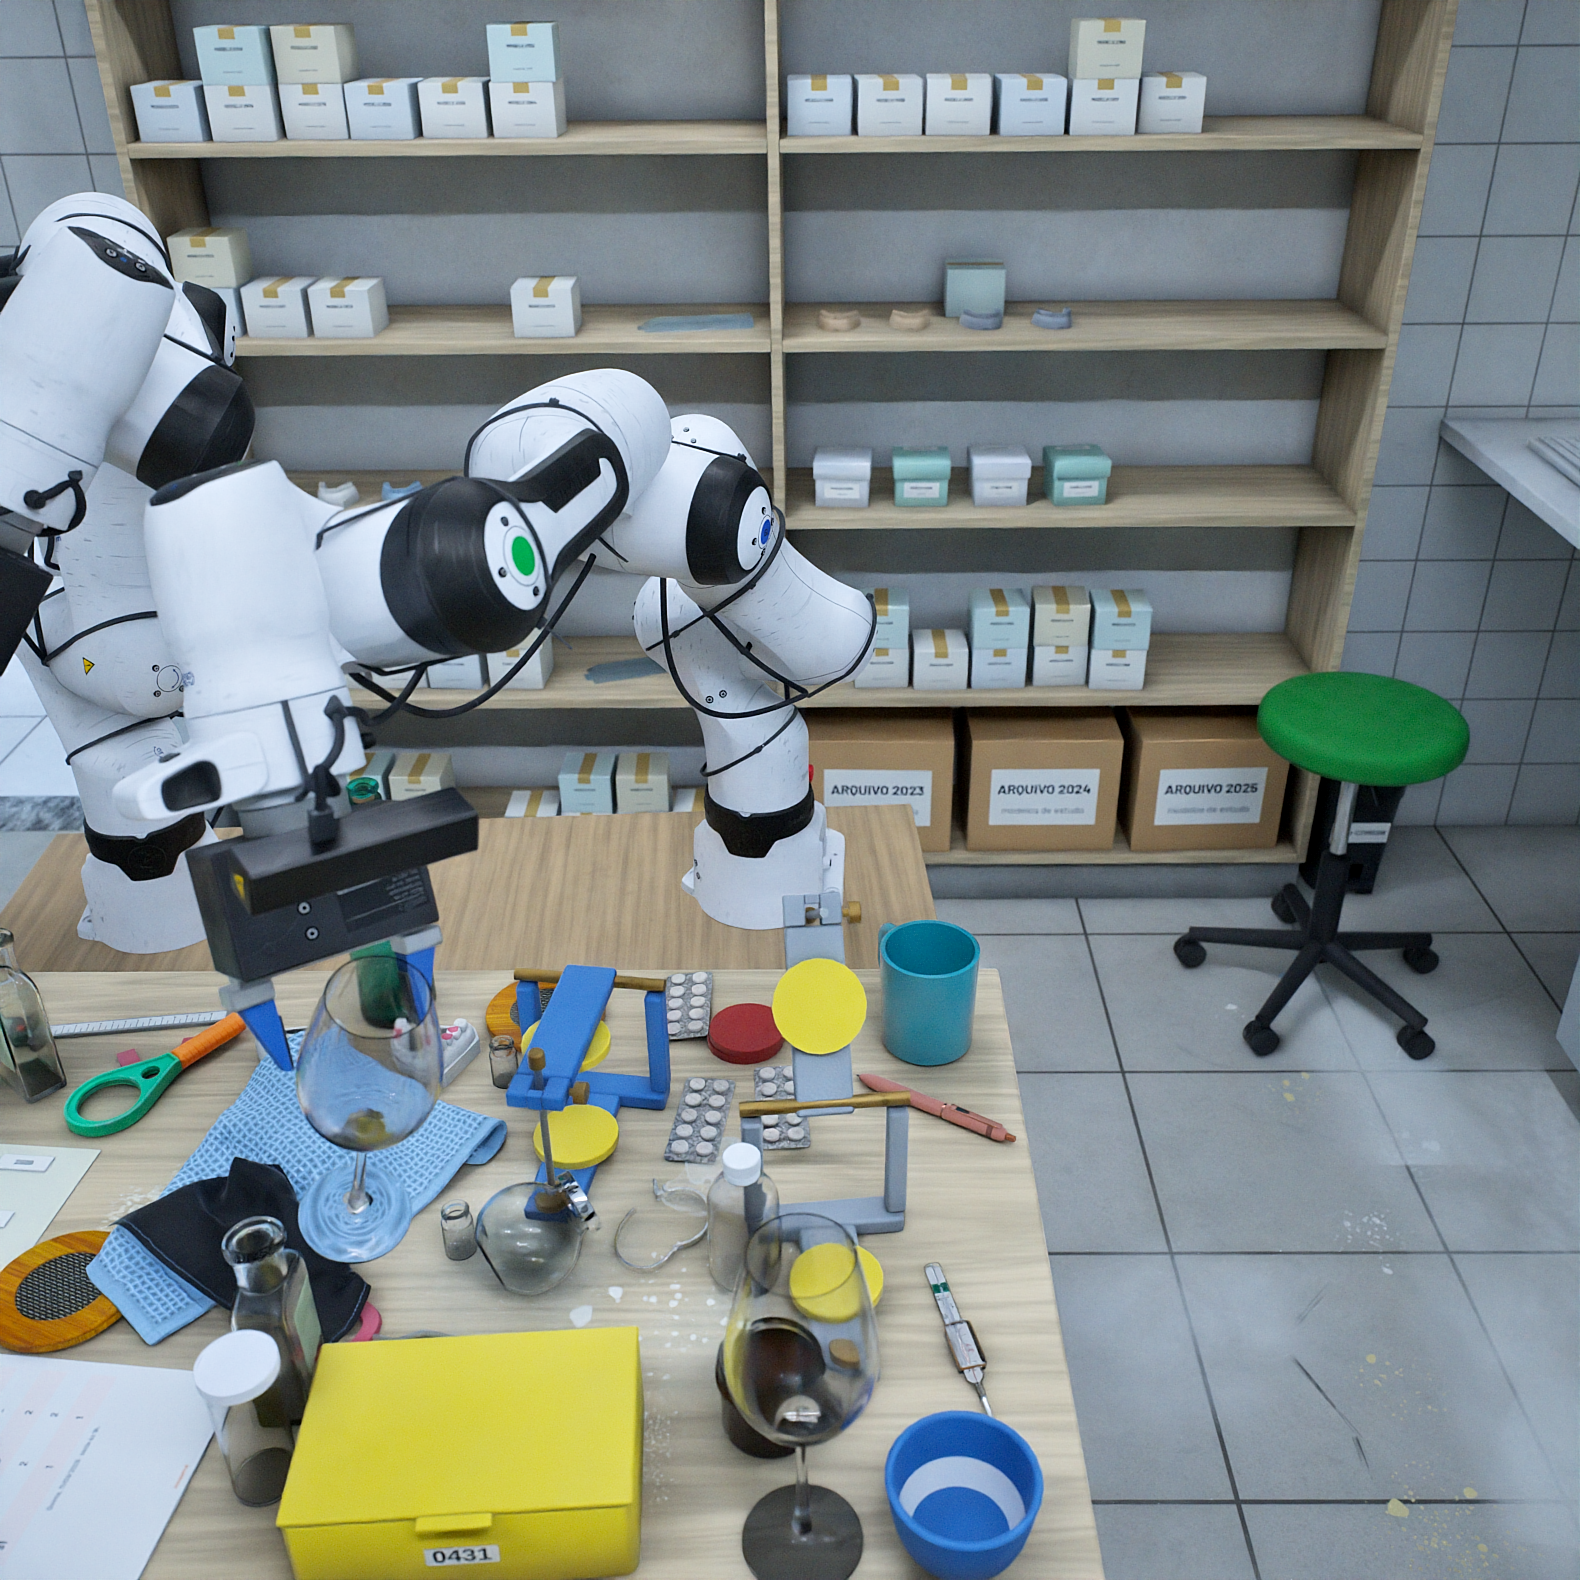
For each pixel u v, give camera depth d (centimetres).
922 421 281.4
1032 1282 104.3
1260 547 293.1
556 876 178.6
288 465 285.9
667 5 248.2
